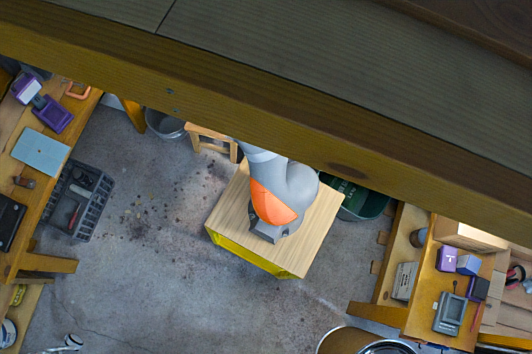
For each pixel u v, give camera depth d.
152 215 2.406
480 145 0.329
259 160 1.103
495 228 0.375
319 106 0.321
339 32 0.346
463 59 0.355
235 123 0.357
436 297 1.549
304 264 1.572
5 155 1.510
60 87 1.629
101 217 2.363
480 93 0.346
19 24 0.313
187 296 2.289
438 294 1.554
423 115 0.331
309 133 0.322
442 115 0.333
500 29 0.352
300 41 0.338
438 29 0.362
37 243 2.260
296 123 0.315
